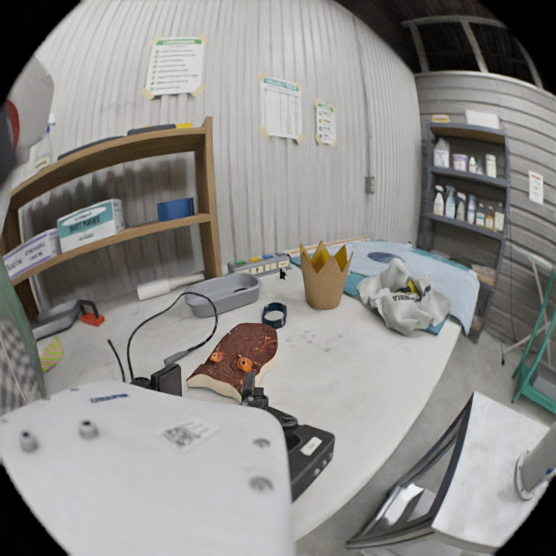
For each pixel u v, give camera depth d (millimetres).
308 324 411
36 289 344
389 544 164
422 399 217
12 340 72
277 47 579
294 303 491
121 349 321
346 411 228
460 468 155
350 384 268
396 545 145
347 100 886
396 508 363
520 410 458
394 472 589
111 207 357
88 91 258
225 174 703
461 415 289
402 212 1541
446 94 997
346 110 891
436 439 657
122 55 267
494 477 92
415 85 1236
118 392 59
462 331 1373
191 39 385
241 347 304
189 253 709
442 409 801
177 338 369
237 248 815
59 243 316
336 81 791
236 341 319
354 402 239
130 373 263
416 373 263
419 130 1435
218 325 413
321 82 765
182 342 359
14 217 180
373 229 1318
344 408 232
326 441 73
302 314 446
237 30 450
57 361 233
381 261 716
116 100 353
